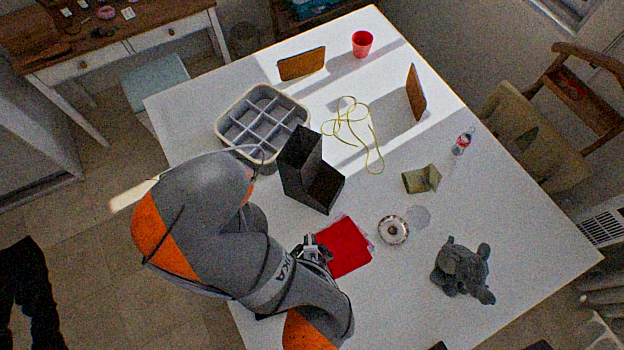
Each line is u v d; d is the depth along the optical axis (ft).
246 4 8.104
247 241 2.118
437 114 5.104
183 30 6.270
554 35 4.818
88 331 6.146
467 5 6.089
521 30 5.364
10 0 5.879
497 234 4.329
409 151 4.852
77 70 5.931
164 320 6.197
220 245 2.008
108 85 8.107
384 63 5.536
